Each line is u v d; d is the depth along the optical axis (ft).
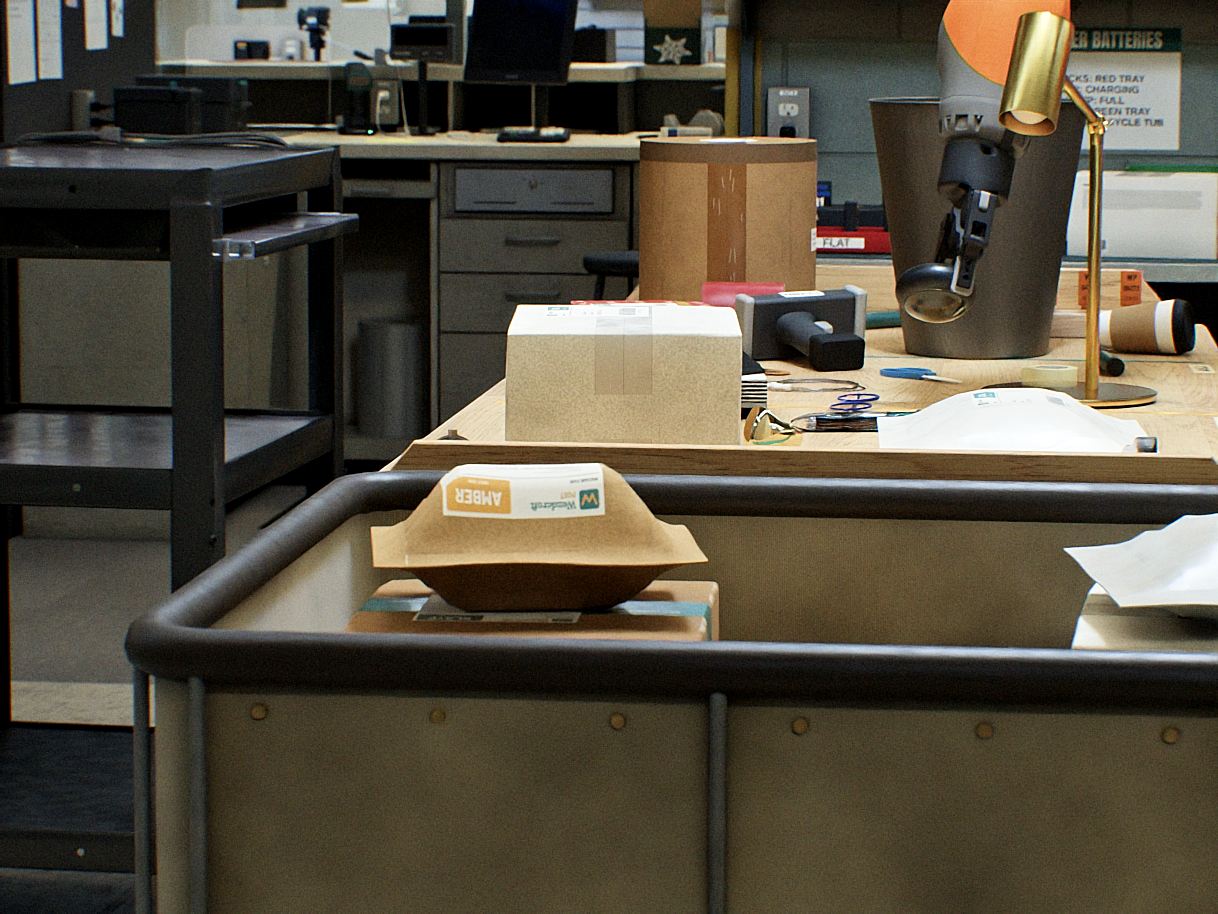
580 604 7.134
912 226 13.519
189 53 47.790
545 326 9.864
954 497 8.656
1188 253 18.732
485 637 6.550
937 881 6.518
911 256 13.559
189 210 14.685
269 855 6.646
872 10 20.427
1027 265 13.517
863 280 15.141
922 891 6.523
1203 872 6.466
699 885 6.566
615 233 29.762
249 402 28.690
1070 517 8.637
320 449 16.568
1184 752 6.448
